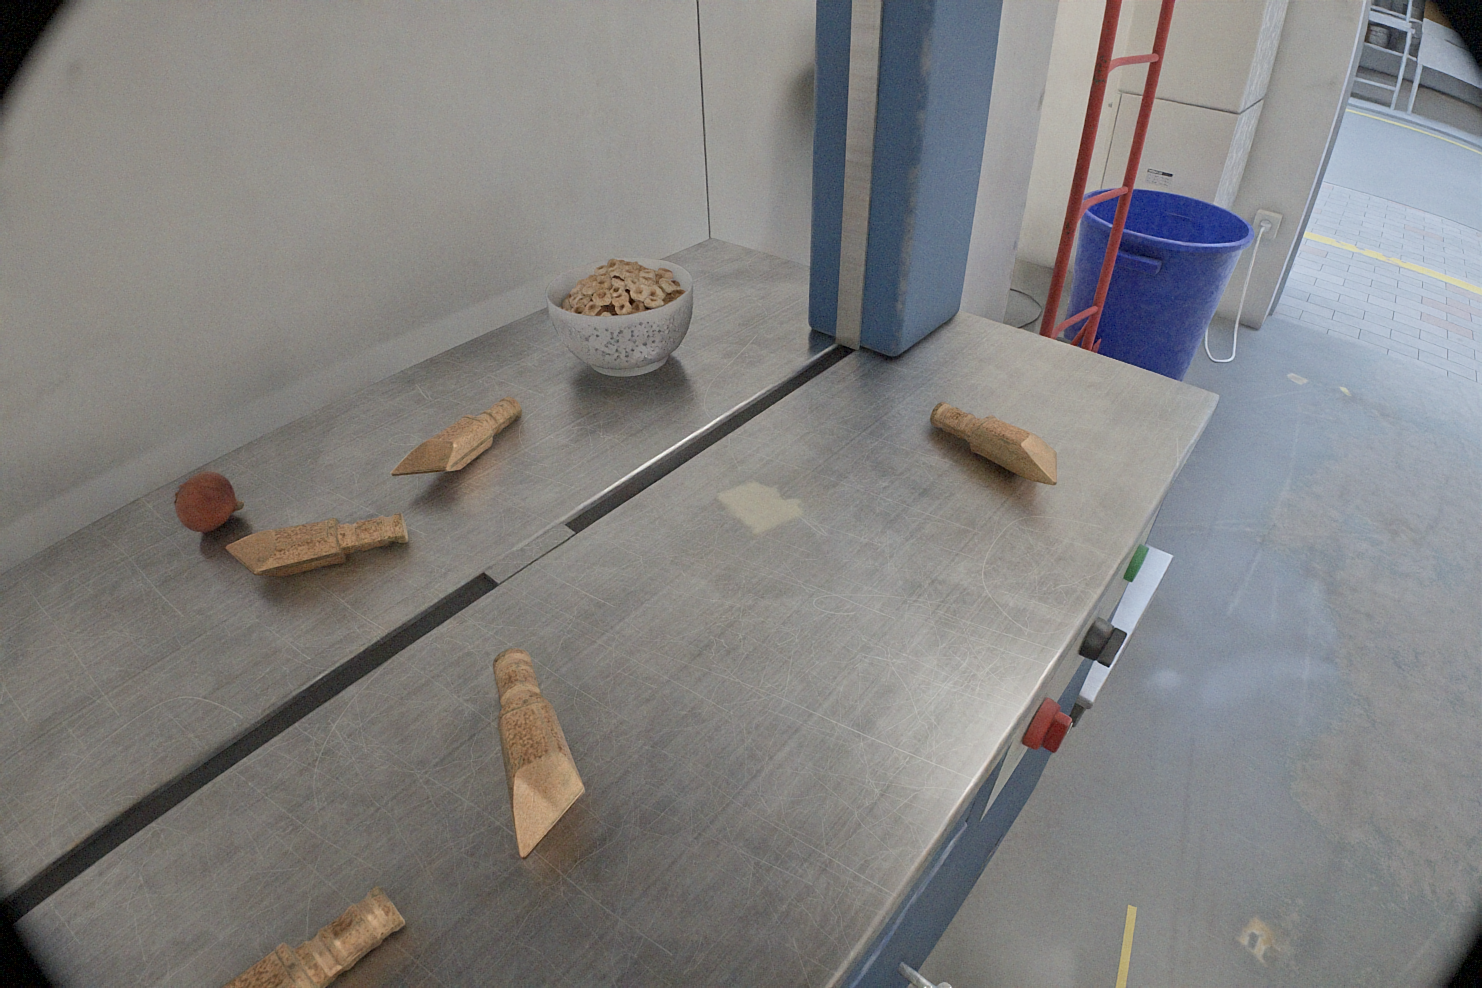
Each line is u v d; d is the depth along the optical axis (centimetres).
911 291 60.4
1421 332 229.6
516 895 29.6
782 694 37.2
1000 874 100.3
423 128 64.1
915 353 64.6
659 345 59.4
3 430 47.4
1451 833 97.6
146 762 34.0
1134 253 164.6
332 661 39.3
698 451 54.9
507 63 67.4
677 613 41.6
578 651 39.6
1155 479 50.1
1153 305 169.7
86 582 44.2
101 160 46.0
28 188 42.7
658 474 52.8
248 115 52.7
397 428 57.2
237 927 28.0
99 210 47.4
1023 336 66.7
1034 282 256.4
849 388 60.2
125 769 33.6
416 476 52.3
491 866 30.5
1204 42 165.8
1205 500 162.1
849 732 35.4
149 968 26.2
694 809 32.5
